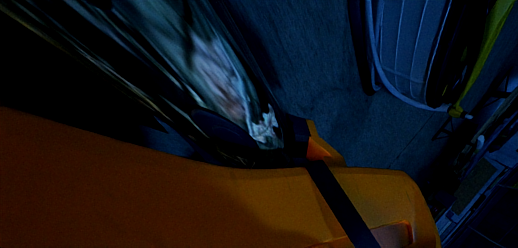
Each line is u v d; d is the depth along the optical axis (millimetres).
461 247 5438
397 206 79
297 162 885
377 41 622
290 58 572
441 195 3286
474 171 4026
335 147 1022
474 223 5270
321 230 52
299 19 559
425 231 84
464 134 2659
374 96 900
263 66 543
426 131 1746
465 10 477
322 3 583
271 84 569
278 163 62
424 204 89
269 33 530
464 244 5378
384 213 72
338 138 974
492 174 3934
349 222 53
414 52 564
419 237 83
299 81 613
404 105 1148
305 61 599
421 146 1979
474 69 534
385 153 1534
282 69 570
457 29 490
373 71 703
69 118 387
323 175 55
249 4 501
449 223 4572
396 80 672
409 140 1647
